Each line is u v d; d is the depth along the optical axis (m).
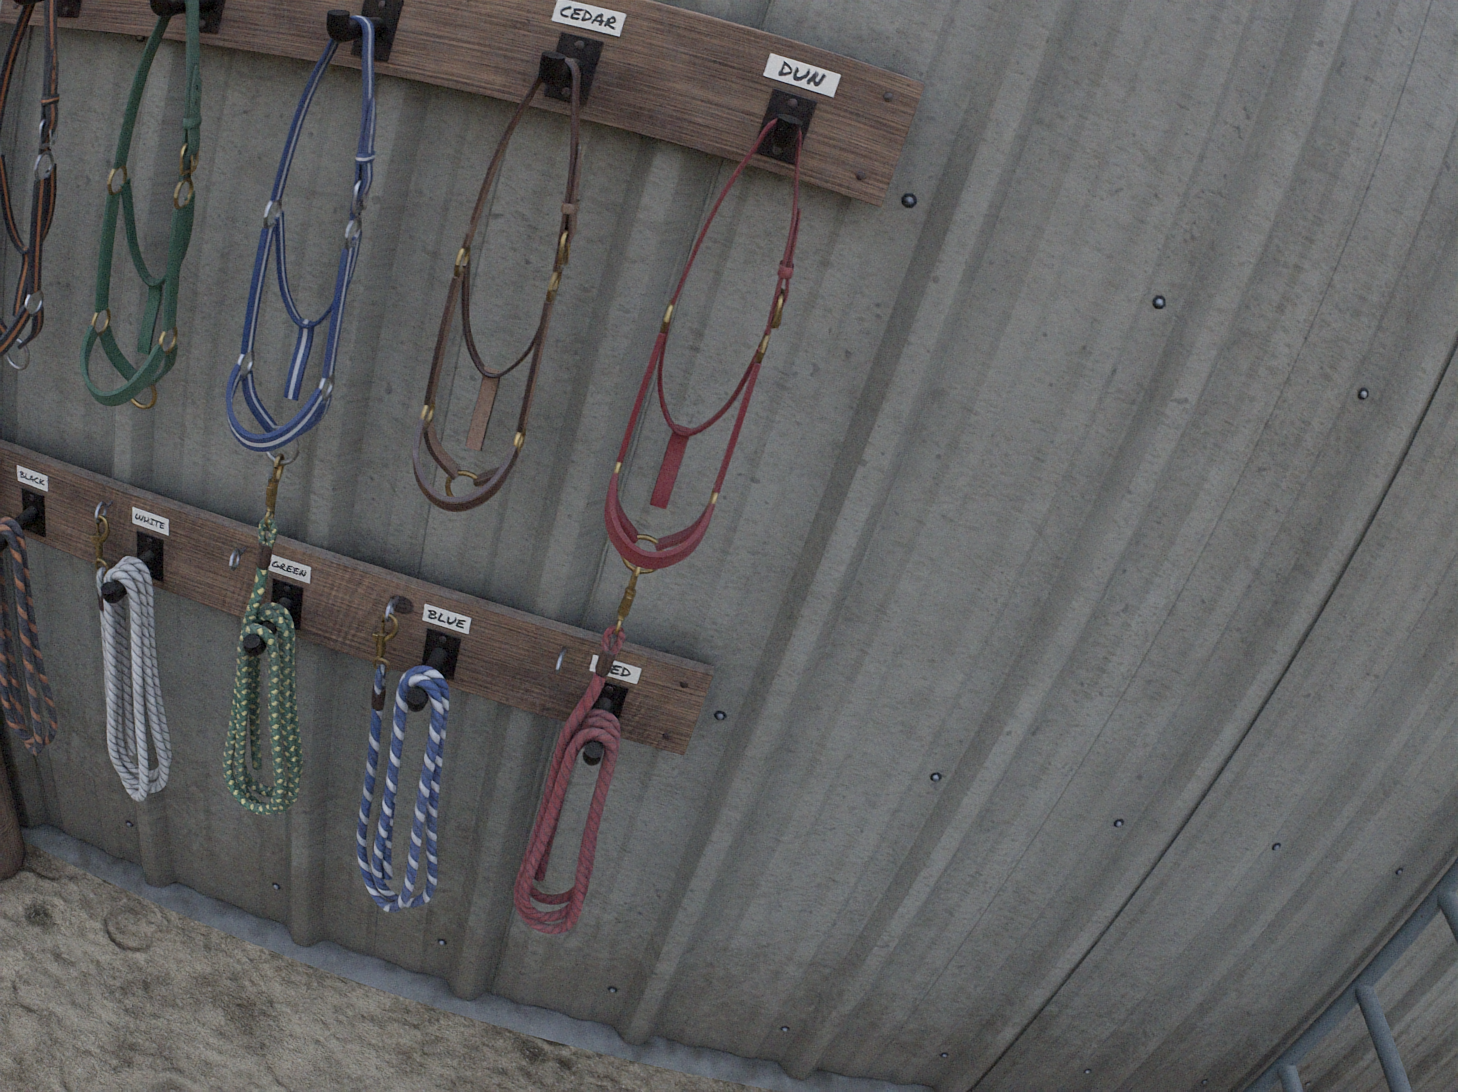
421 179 1.070
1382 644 1.288
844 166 0.997
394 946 1.677
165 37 0.934
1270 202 0.996
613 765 1.256
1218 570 1.249
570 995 1.704
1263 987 1.654
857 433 1.174
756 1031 1.717
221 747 1.482
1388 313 1.071
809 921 1.569
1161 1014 1.665
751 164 1.001
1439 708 1.340
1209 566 1.246
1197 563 1.245
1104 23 0.952
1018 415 1.169
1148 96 0.985
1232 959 1.564
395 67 0.960
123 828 1.605
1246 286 1.047
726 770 1.410
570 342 1.155
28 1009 1.302
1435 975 1.634
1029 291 1.095
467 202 1.077
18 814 1.583
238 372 1.030
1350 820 1.449
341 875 1.597
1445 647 1.262
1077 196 1.041
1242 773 1.401
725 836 1.448
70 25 0.918
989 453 1.193
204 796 1.534
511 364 1.165
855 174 1.000
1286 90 0.944
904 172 1.048
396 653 1.302
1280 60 0.943
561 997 1.709
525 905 1.379
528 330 1.145
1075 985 1.640
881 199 1.010
